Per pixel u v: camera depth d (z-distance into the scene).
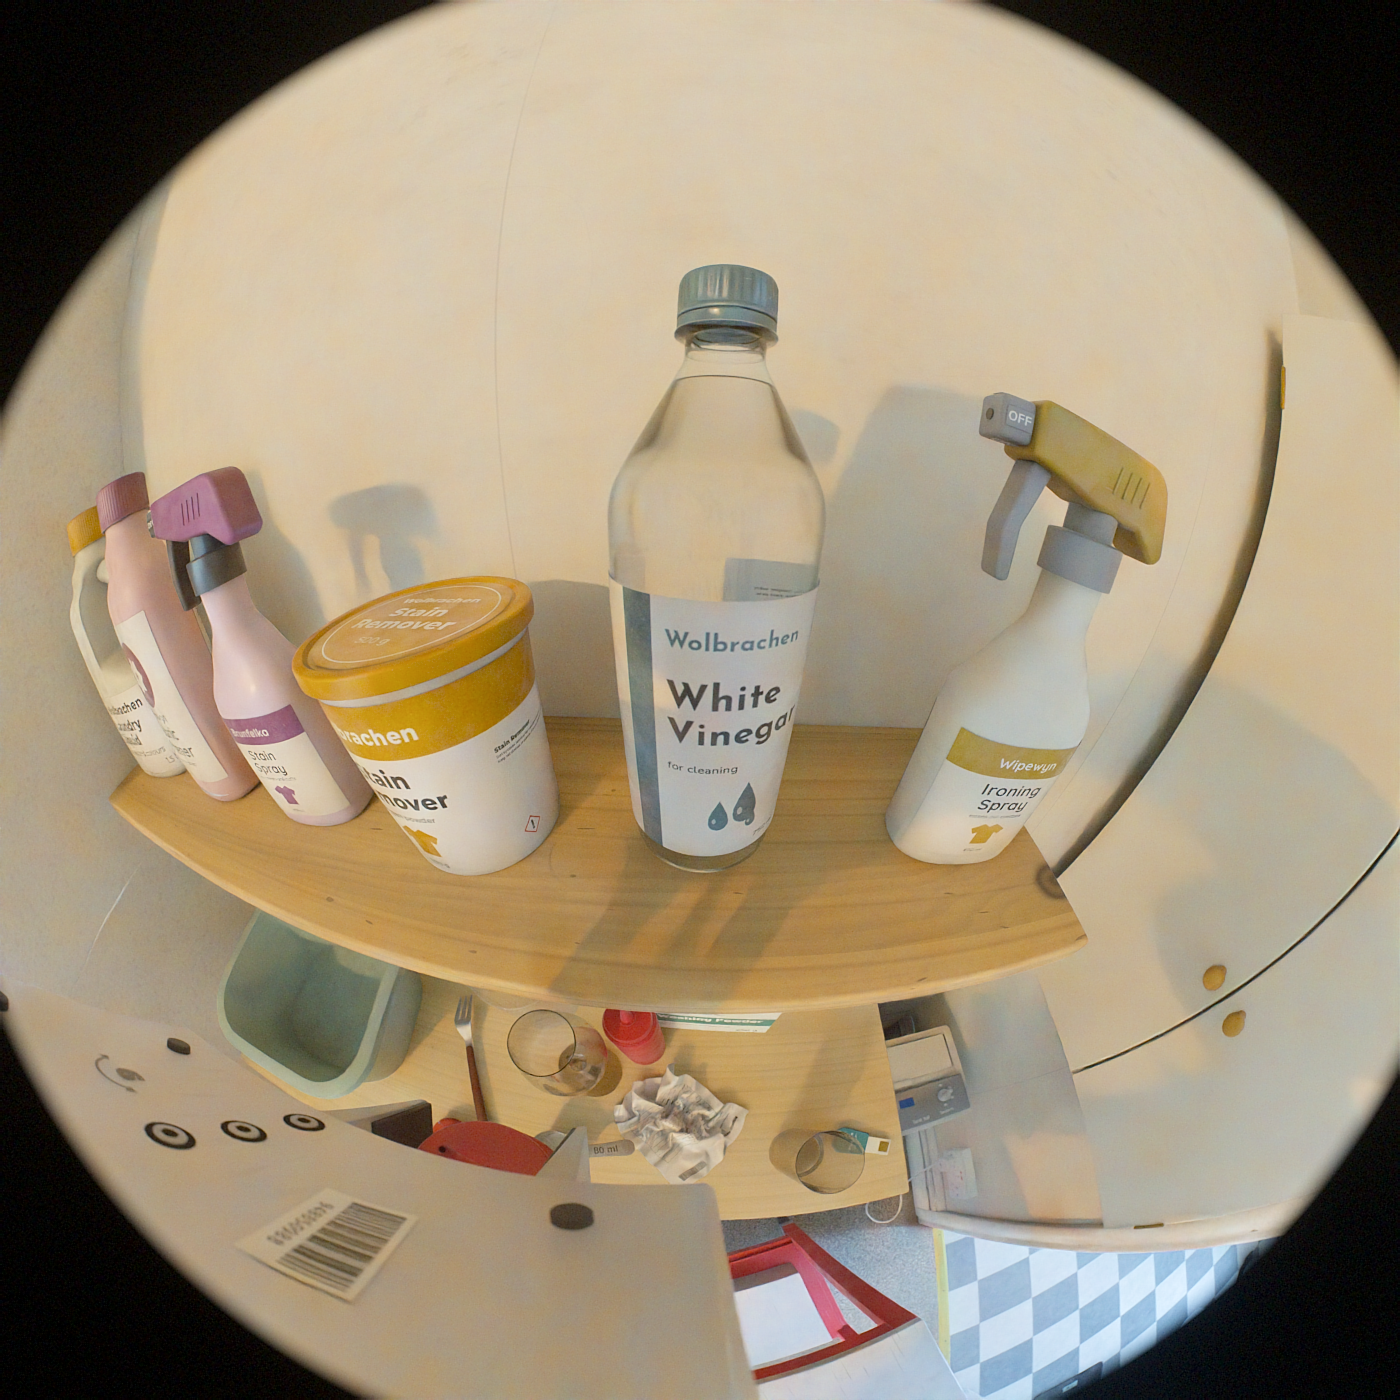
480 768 0.149
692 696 0.129
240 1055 0.209
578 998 0.142
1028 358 0.144
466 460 0.191
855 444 0.192
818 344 0.159
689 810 0.162
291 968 0.341
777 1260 0.387
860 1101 0.342
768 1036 0.420
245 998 0.240
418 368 0.151
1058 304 0.114
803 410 0.182
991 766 0.153
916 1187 0.585
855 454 0.195
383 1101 0.268
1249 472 0.128
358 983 0.387
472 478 0.198
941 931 0.167
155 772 0.166
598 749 0.271
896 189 0.088
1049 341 0.133
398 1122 0.059
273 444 0.153
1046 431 0.086
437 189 0.071
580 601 0.250
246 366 0.105
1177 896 0.243
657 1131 0.313
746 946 0.164
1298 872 0.098
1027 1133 0.393
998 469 0.191
